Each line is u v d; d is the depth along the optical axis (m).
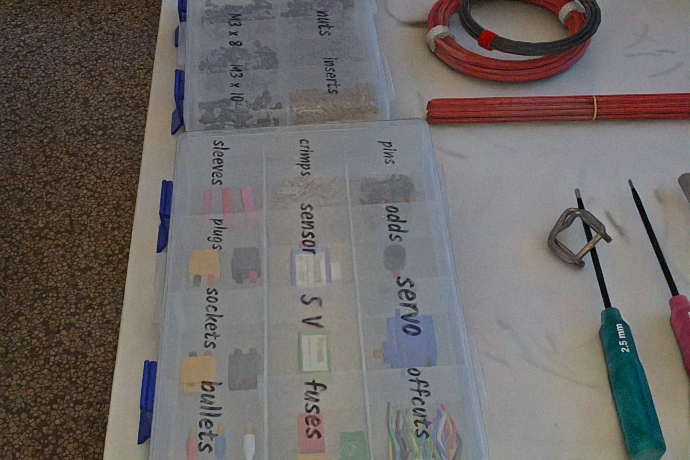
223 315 0.461
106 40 1.986
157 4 2.072
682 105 0.610
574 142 0.604
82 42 1.983
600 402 0.474
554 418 0.468
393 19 0.699
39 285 1.537
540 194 0.574
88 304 1.509
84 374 1.418
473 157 0.597
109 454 0.460
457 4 0.690
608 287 0.524
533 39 0.679
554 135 0.609
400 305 0.463
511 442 0.460
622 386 0.463
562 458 0.454
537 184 0.579
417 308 0.462
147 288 0.530
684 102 0.611
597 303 0.516
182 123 0.606
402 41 0.681
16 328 1.479
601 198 0.570
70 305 1.508
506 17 0.698
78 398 1.390
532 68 0.637
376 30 0.691
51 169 1.723
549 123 0.617
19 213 1.649
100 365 1.428
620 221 0.557
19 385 1.407
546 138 0.608
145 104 1.842
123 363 0.496
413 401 0.426
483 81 0.648
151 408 0.432
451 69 0.658
